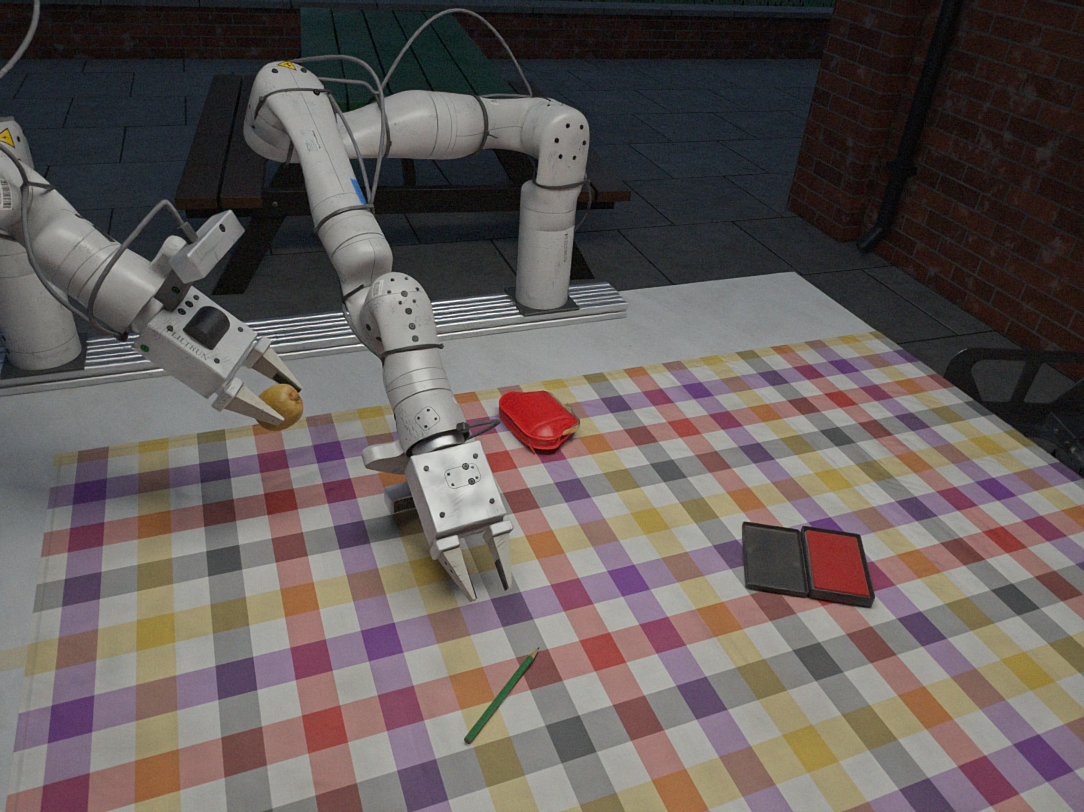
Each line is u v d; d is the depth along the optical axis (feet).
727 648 2.914
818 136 12.906
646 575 3.177
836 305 5.268
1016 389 7.219
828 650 2.941
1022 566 3.379
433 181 13.714
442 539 2.803
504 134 4.186
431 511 2.815
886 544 3.427
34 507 3.237
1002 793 2.530
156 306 2.704
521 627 2.922
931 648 2.984
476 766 2.474
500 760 2.495
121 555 3.060
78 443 3.579
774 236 12.832
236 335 2.884
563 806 2.391
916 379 4.565
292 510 3.328
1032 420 7.421
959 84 10.715
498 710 2.638
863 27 11.702
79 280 2.607
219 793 2.347
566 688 2.726
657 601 3.072
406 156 3.799
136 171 13.070
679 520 3.453
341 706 2.607
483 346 4.515
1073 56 9.244
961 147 10.821
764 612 3.066
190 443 3.630
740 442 3.947
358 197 3.257
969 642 3.021
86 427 3.674
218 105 11.366
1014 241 10.274
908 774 2.560
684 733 2.619
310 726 2.541
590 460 3.744
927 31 11.076
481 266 11.151
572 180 4.301
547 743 2.554
